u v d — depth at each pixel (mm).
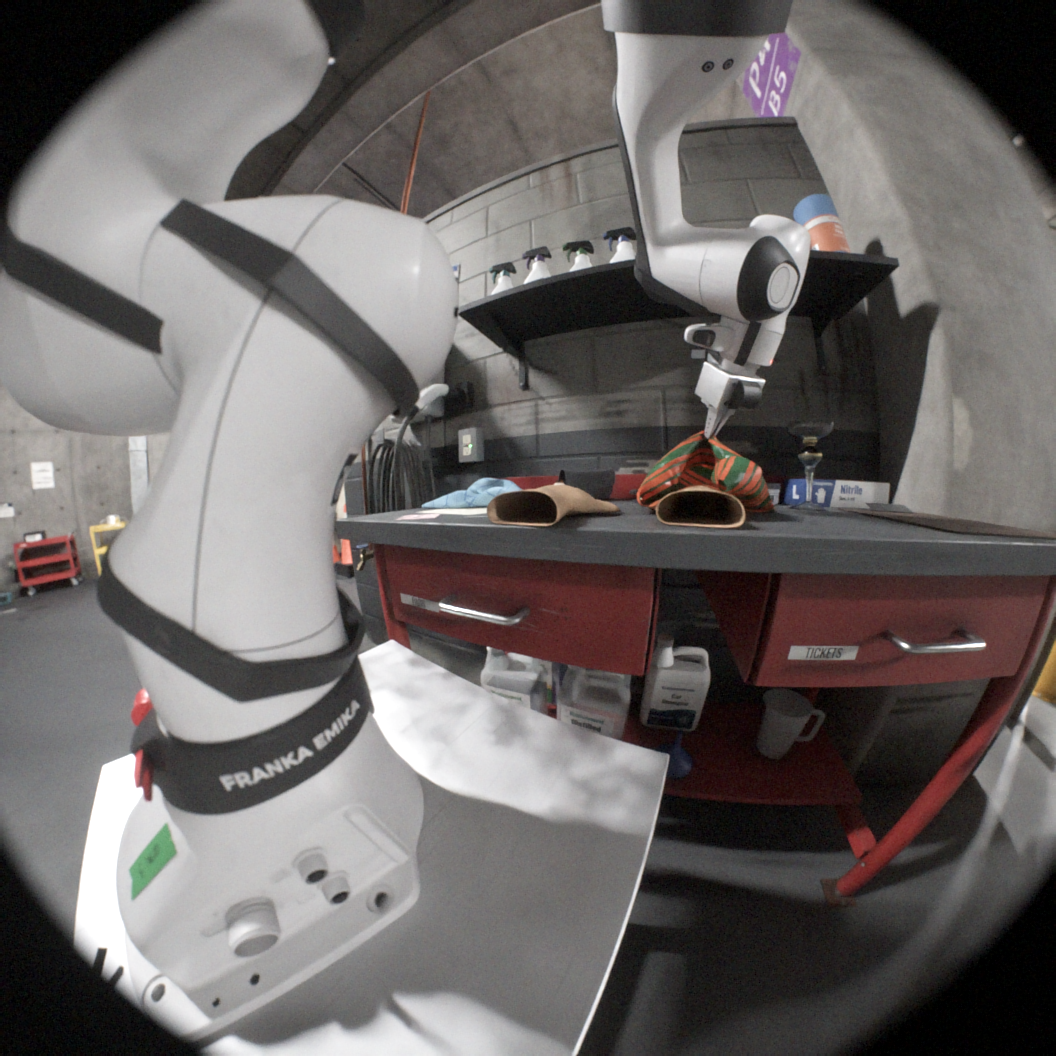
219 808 51
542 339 842
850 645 199
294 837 65
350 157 1581
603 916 78
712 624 765
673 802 570
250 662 74
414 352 101
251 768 64
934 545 133
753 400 311
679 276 224
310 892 62
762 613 252
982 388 207
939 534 148
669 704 652
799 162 357
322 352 75
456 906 84
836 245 324
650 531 251
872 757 386
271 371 65
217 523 65
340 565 2766
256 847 54
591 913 81
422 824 135
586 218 694
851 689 520
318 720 93
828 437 555
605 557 272
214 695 62
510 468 960
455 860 112
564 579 325
